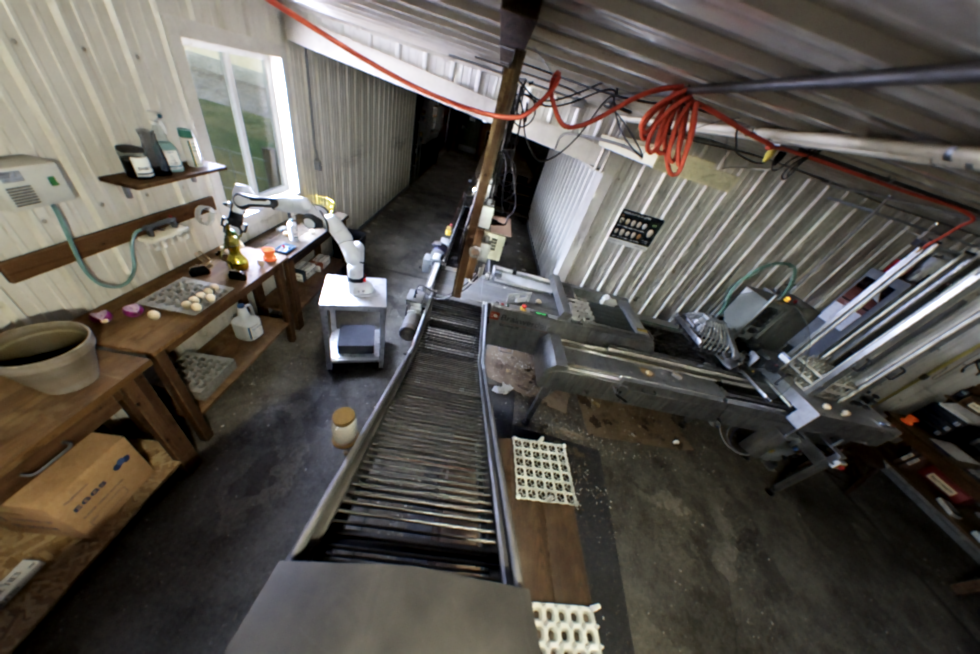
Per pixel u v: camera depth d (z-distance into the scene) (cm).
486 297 250.3
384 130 490.5
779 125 117.3
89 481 126.7
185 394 164.7
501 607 52.4
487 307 228.6
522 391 293.4
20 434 99.8
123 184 139.0
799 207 296.7
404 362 148.9
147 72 149.4
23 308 125.1
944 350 315.6
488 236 145.2
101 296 151.6
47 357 114.0
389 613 46.4
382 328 240.9
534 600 110.8
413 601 48.6
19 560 123.3
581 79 151.3
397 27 175.0
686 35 59.8
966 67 37.7
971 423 266.3
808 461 303.6
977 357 296.2
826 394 236.5
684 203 298.5
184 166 169.8
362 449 85.7
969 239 309.4
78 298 142.5
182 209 178.9
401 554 62.0
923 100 58.2
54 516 116.8
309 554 55.8
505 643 47.6
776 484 267.7
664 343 282.7
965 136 67.7
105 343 135.2
